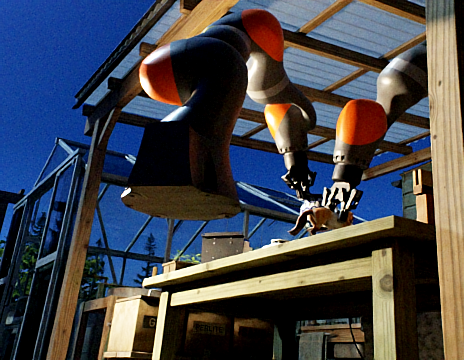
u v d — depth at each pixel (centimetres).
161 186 110.5
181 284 205.2
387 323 117.8
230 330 237.7
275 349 229.1
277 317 230.7
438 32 123.1
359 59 312.0
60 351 298.2
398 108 162.9
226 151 123.5
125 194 116.4
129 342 218.9
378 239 126.4
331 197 159.9
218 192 113.5
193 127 120.0
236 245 190.0
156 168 111.4
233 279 176.1
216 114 122.8
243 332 240.3
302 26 292.3
